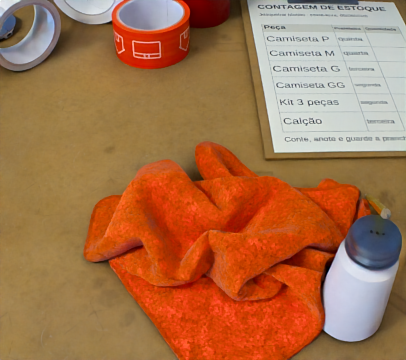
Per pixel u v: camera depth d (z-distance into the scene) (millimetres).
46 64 730
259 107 660
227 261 472
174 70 715
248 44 739
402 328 478
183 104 672
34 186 592
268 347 466
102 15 776
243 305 492
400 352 463
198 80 702
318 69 703
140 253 517
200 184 548
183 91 688
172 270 485
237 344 468
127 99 680
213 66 720
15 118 662
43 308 497
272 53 725
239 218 513
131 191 523
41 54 725
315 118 645
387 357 460
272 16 781
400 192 579
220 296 497
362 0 814
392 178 592
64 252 537
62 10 783
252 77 697
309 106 659
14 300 502
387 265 408
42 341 476
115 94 686
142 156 618
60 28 721
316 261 483
